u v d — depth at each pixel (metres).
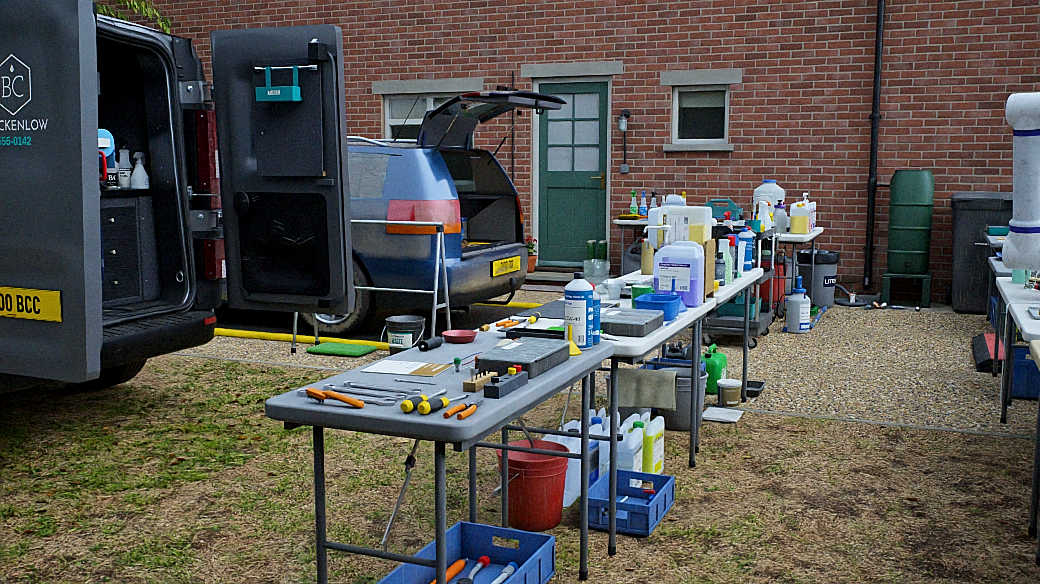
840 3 9.282
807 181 9.600
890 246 8.988
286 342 7.165
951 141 9.053
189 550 3.331
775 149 9.677
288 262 5.097
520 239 8.459
